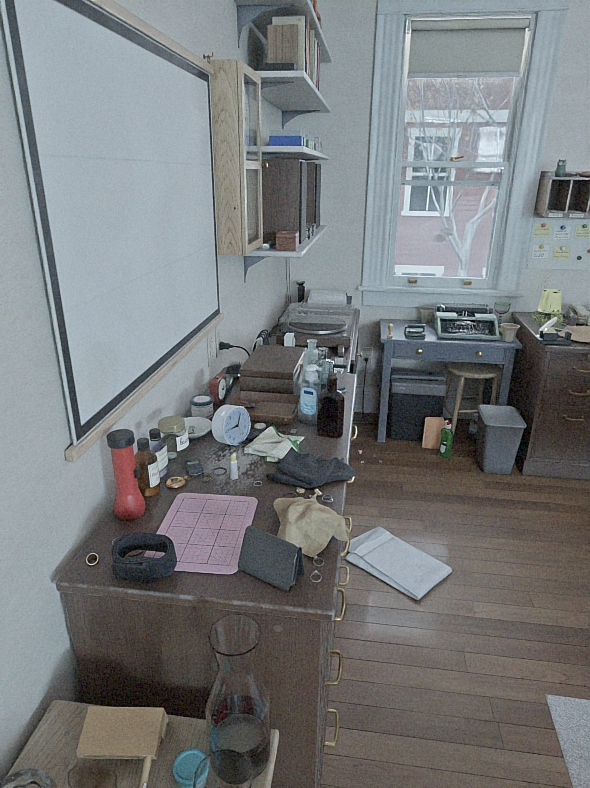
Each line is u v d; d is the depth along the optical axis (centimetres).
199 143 156.1
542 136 292.5
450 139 309.0
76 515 102.9
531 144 295.0
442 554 231.4
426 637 189.9
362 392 362.8
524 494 275.4
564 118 289.7
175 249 142.0
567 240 311.4
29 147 79.9
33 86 80.0
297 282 332.0
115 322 110.6
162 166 130.1
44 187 84.1
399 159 315.0
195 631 94.3
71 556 101.9
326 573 94.7
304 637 91.4
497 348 296.5
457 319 314.4
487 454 289.6
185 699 101.2
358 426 347.4
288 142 198.5
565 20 272.1
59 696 100.7
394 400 319.5
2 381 79.5
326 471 123.0
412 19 283.0
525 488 280.7
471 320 313.5
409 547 232.0
